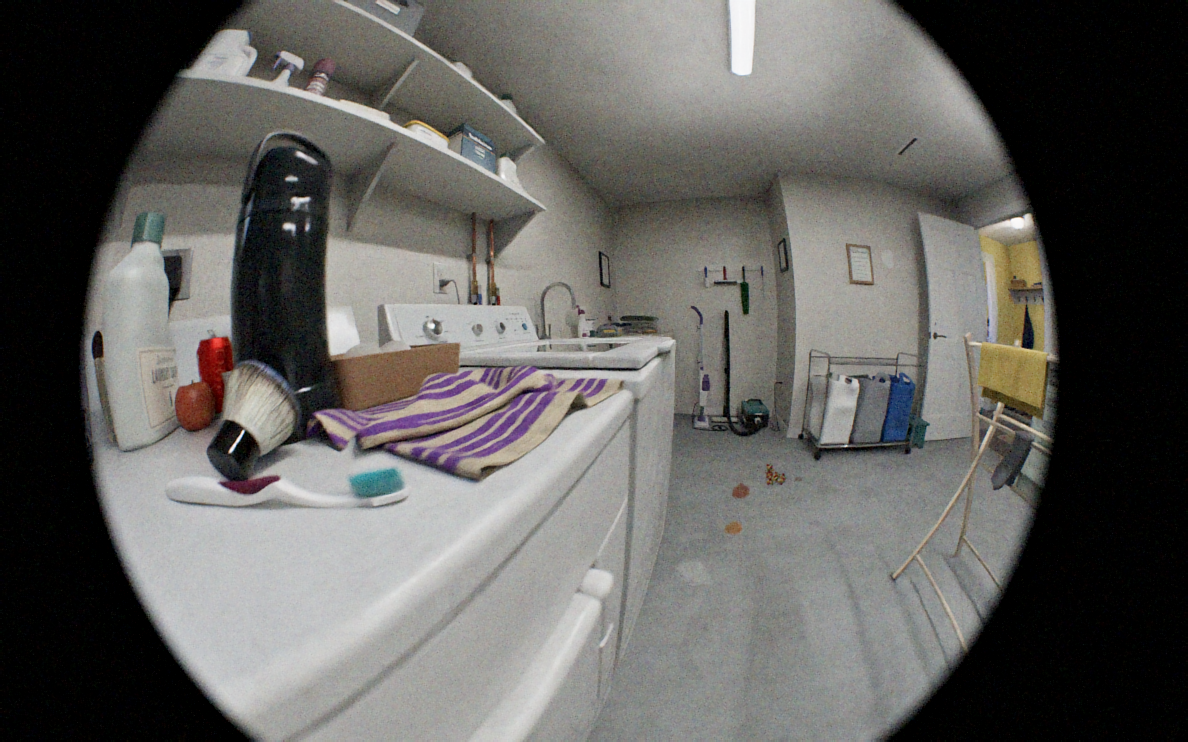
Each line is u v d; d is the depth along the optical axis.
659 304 2.971
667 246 2.829
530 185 1.505
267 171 0.116
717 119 1.272
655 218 2.824
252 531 0.061
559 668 0.127
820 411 1.704
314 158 0.151
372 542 0.081
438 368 0.354
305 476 0.118
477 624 0.091
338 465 0.138
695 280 2.769
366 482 0.103
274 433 0.118
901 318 1.400
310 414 0.173
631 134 1.583
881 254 1.410
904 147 0.676
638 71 0.961
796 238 1.781
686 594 0.828
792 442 1.936
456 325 0.832
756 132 1.301
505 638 0.107
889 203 1.241
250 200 0.113
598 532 0.237
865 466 1.284
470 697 0.074
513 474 0.142
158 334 0.097
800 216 1.722
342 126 0.370
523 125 0.931
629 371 0.444
